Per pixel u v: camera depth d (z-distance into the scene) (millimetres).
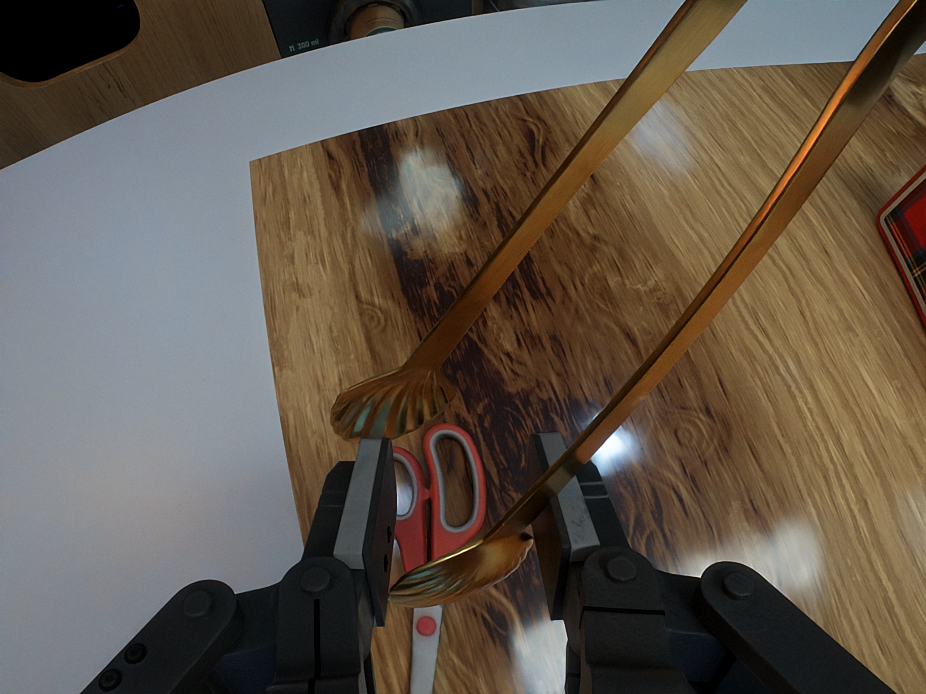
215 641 62
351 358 330
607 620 65
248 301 353
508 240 95
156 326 348
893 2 539
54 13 793
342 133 421
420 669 245
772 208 55
